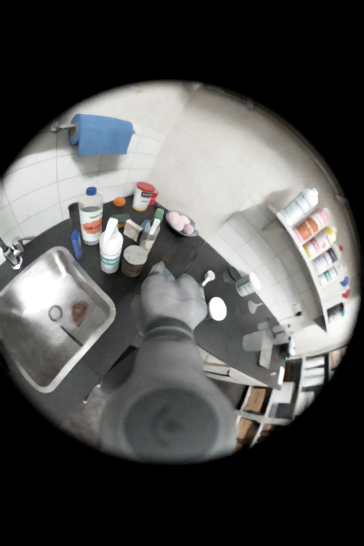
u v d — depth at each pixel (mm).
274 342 654
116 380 620
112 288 395
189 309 142
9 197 118
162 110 257
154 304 138
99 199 523
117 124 177
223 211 625
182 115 319
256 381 488
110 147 238
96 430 387
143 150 450
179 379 57
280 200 401
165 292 147
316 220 252
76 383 195
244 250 688
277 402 648
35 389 107
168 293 147
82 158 264
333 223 239
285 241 496
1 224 134
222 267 738
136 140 362
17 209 172
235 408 970
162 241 611
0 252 169
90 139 166
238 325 565
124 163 448
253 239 614
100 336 304
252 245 638
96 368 249
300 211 285
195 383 55
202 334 455
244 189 482
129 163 471
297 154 193
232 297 646
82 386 199
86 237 386
